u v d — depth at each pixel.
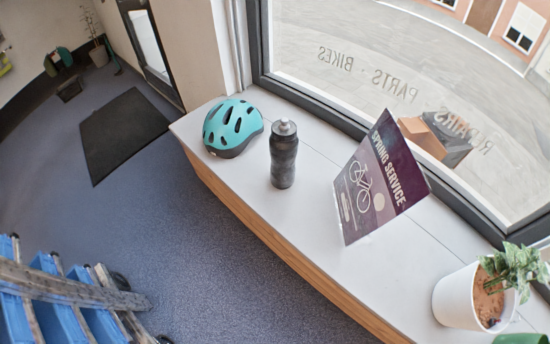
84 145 1.401
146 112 1.593
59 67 2.107
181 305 0.805
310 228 0.547
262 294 0.852
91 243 0.937
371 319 0.530
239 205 0.758
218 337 0.734
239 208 0.795
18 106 1.754
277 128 0.443
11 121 1.736
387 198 0.367
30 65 1.611
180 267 0.908
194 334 0.734
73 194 1.124
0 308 0.171
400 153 0.337
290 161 0.502
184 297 0.828
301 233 0.539
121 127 1.499
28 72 1.642
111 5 1.274
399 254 0.496
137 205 1.093
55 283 0.333
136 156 1.310
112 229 0.998
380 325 0.508
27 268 0.262
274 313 0.804
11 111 1.664
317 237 0.532
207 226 1.034
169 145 1.359
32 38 1.382
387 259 0.490
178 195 1.135
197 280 0.878
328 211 0.574
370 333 0.730
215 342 0.720
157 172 1.228
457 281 0.341
